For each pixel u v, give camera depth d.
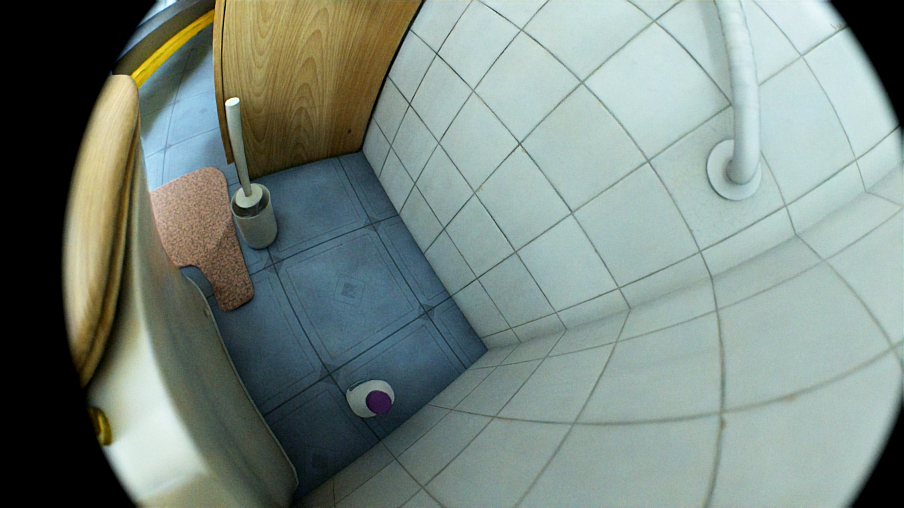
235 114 0.191
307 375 0.426
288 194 0.537
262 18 0.160
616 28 0.214
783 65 0.095
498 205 0.484
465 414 0.396
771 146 0.161
